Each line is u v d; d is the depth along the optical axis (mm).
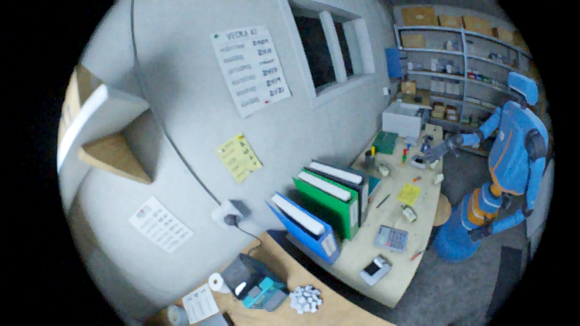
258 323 242
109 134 104
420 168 775
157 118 239
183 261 331
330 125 747
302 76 539
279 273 405
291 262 436
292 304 295
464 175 1211
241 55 351
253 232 556
